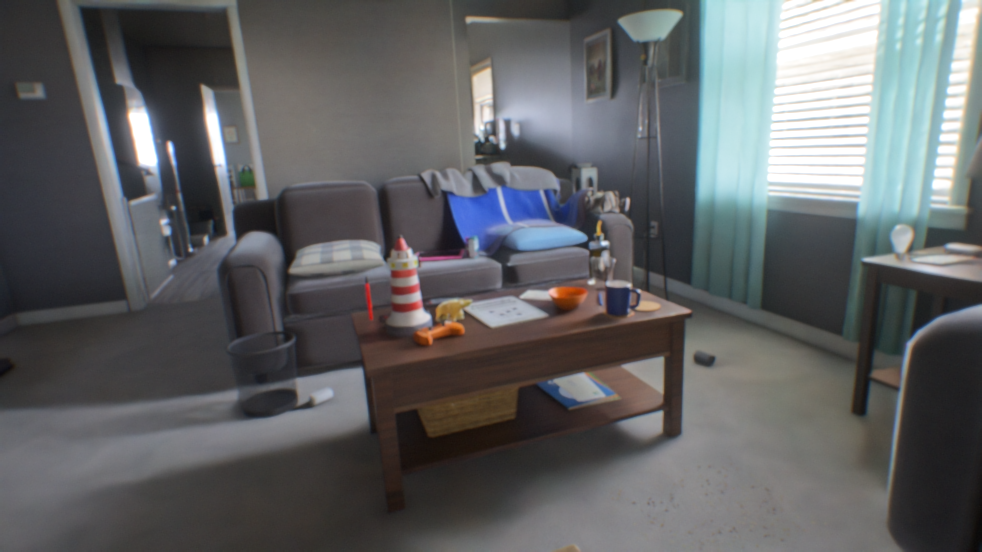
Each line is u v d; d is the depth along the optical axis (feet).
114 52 15.264
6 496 5.676
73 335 10.969
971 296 5.147
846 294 7.958
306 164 13.204
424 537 4.731
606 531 4.692
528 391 6.566
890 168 6.760
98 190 11.863
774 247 9.097
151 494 5.562
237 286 7.473
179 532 4.970
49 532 5.077
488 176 10.457
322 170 13.360
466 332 5.454
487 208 10.392
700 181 10.064
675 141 11.180
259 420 7.000
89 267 12.101
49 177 11.522
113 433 6.871
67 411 7.563
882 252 7.008
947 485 3.610
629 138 12.756
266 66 12.478
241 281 7.481
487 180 10.326
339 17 12.791
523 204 10.530
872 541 4.447
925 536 3.777
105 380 8.581
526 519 4.891
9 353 10.091
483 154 21.446
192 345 10.001
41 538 5.002
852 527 4.611
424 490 5.381
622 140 13.050
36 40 10.994
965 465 3.531
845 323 7.677
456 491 5.339
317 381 8.114
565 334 5.276
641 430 6.288
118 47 15.671
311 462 5.978
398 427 5.867
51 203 11.626
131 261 12.363
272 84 12.595
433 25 13.562
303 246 9.308
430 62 13.721
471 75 23.594
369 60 13.213
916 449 3.745
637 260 13.096
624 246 9.539
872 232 7.146
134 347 10.057
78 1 11.099
